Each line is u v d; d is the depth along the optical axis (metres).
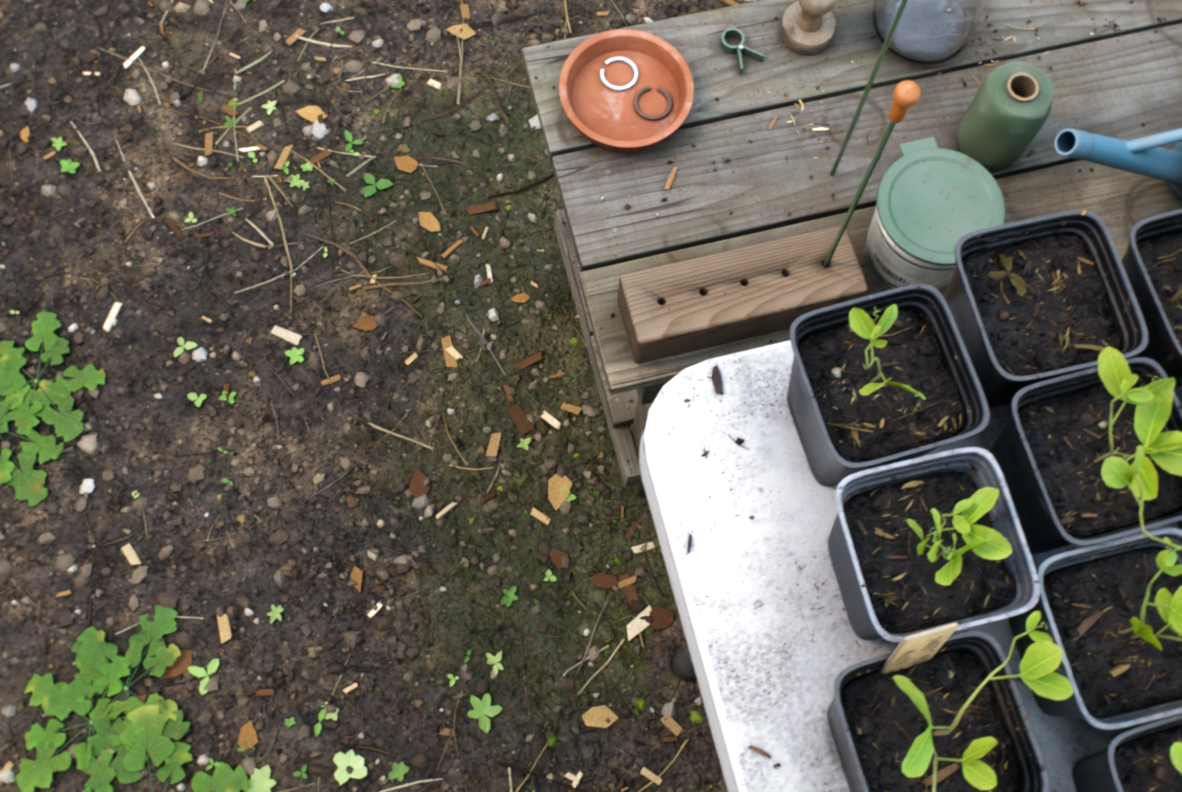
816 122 1.121
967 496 0.652
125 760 1.348
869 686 0.619
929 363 0.668
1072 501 0.651
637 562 1.450
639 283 1.012
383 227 1.563
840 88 1.133
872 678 0.618
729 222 1.087
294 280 1.539
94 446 1.460
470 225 1.571
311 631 1.407
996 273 0.683
